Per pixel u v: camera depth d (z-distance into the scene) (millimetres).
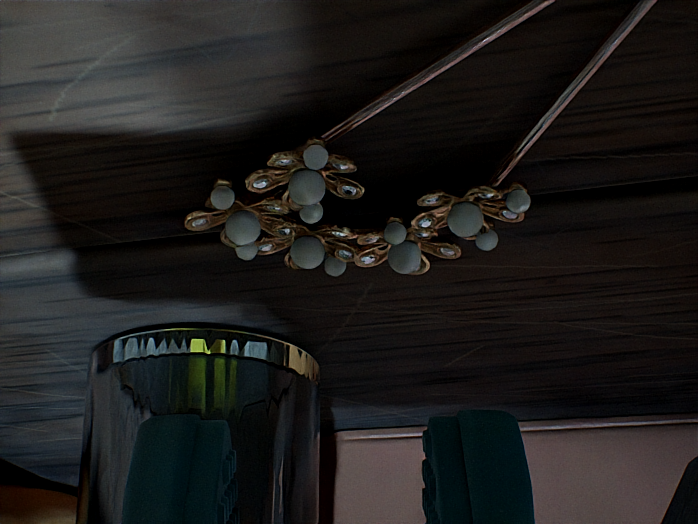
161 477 169
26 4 208
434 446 175
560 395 360
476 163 251
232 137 243
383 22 212
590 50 218
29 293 303
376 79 226
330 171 239
